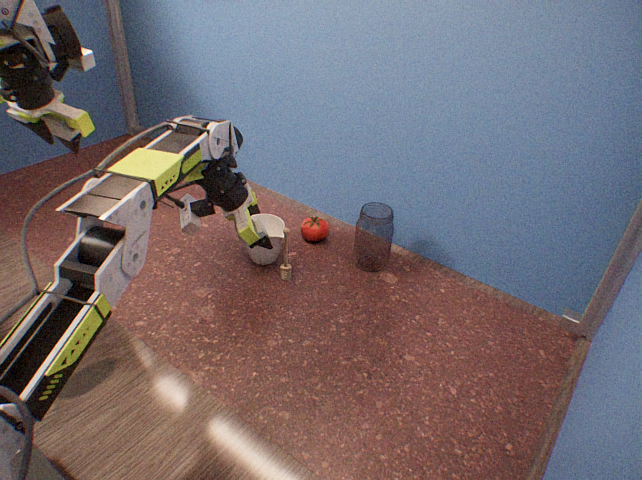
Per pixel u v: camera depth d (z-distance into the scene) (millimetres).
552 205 762
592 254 757
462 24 724
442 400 677
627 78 625
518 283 861
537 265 823
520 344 777
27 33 617
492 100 748
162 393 660
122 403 642
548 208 768
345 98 915
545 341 786
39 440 588
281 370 705
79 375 675
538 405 678
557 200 754
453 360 741
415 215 935
